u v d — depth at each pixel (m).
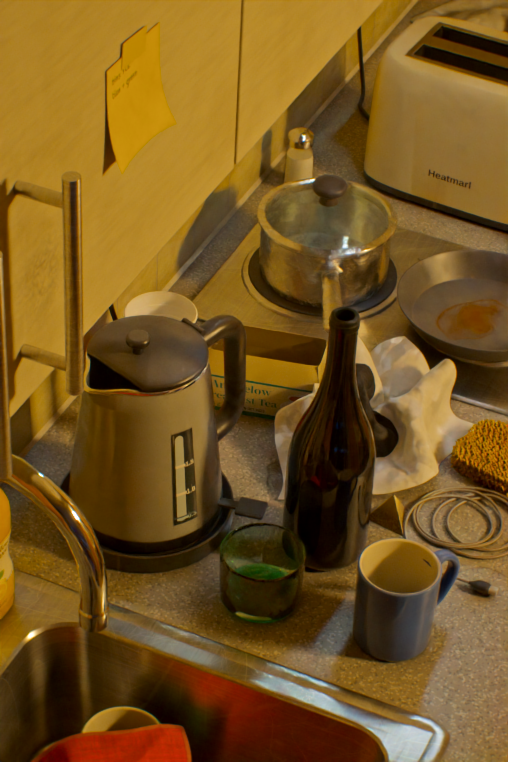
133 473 1.911
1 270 1.115
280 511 2.050
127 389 1.862
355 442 1.886
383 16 2.825
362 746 1.831
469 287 2.345
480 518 2.055
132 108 1.321
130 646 1.896
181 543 1.972
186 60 1.391
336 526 1.935
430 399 2.123
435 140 2.439
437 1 2.949
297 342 2.168
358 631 1.889
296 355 2.183
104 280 1.374
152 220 1.423
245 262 2.381
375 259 2.290
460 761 1.797
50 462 2.096
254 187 2.526
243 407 2.058
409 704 1.848
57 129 1.230
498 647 1.911
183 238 2.353
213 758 1.929
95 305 1.373
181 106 1.408
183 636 1.899
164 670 1.894
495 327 2.285
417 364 2.204
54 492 1.555
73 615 1.917
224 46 1.450
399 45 2.450
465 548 2.018
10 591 1.902
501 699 1.858
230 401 2.047
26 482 1.552
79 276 1.221
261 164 2.532
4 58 1.136
